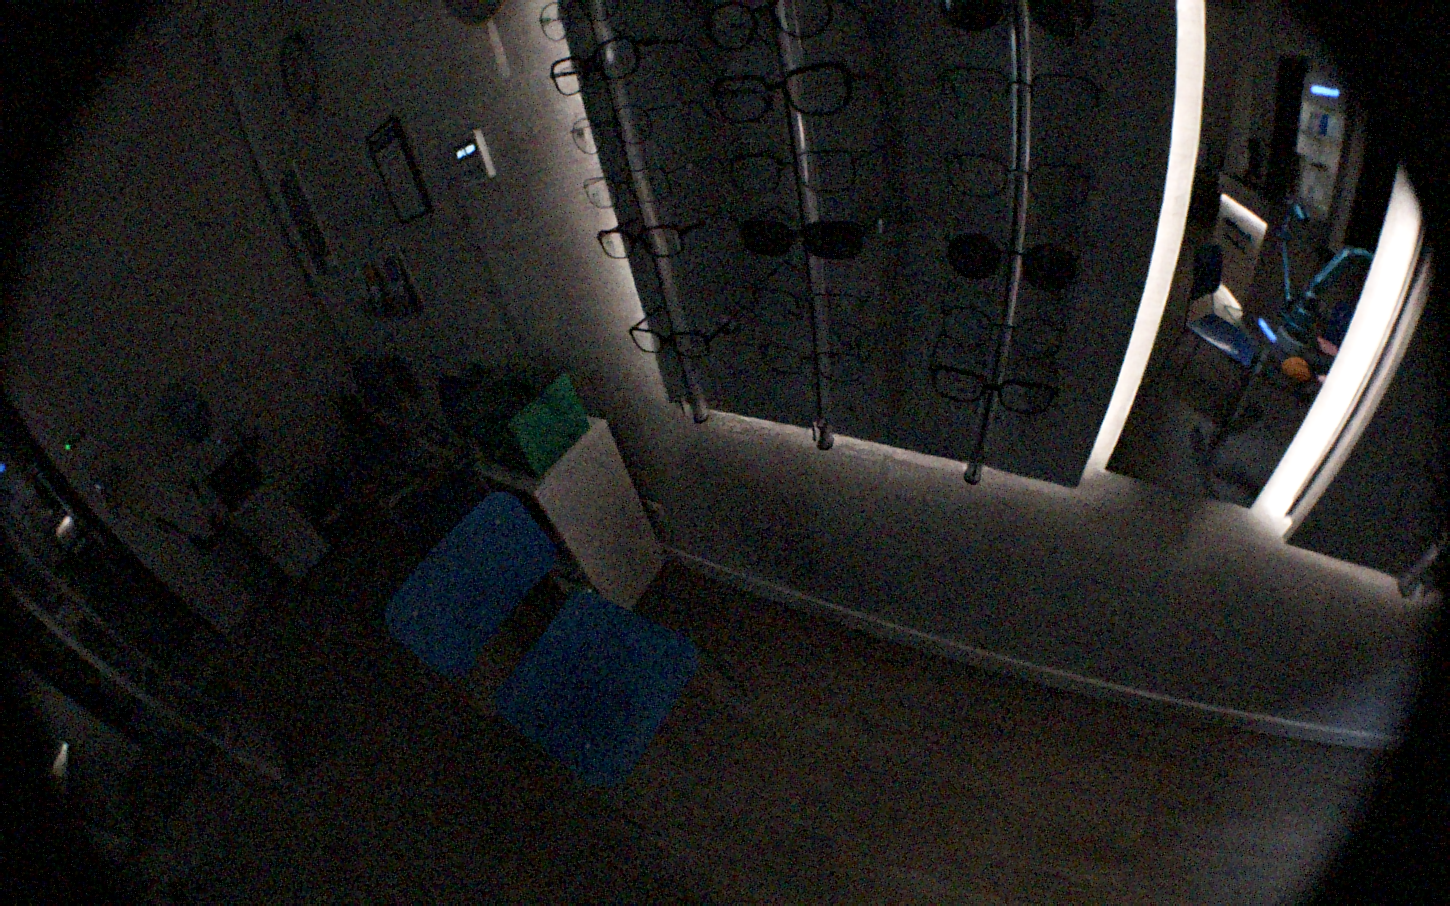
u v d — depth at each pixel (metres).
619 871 1.003
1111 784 0.868
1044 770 0.971
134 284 1.130
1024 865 0.803
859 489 1.040
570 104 0.713
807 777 1.137
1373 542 0.306
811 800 1.086
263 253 1.731
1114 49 0.266
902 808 1.014
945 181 0.473
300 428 2.181
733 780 1.167
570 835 1.091
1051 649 1.052
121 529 1.246
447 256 1.216
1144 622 0.819
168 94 0.900
